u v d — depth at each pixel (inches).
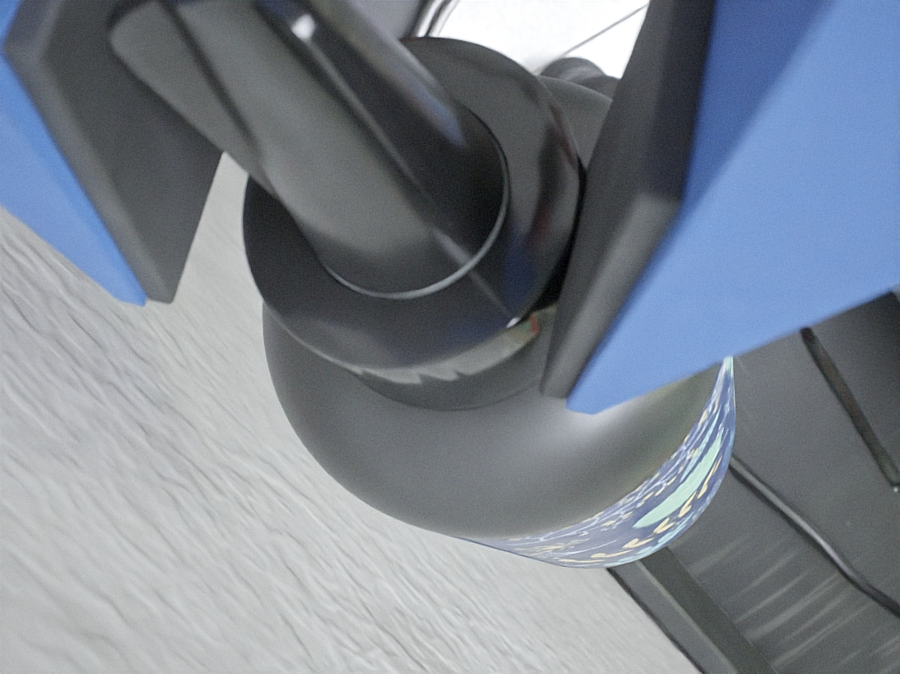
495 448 3.57
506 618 11.96
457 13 17.60
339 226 2.65
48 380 7.08
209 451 8.46
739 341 2.16
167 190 2.70
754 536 22.33
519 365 3.23
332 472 3.92
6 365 6.75
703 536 22.24
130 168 2.40
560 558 5.21
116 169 2.31
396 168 2.50
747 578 22.66
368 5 18.32
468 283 2.97
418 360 2.96
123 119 2.28
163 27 2.06
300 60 2.10
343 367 3.14
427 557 11.13
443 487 3.66
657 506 4.60
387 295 3.09
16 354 6.95
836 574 22.81
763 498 21.86
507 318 2.92
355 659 8.15
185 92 2.27
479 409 3.57
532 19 17.71
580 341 2.50
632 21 17.74
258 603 7.47
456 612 10.74
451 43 3.16
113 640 5.81
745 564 22.54
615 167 2.29
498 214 2.97
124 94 2.25
